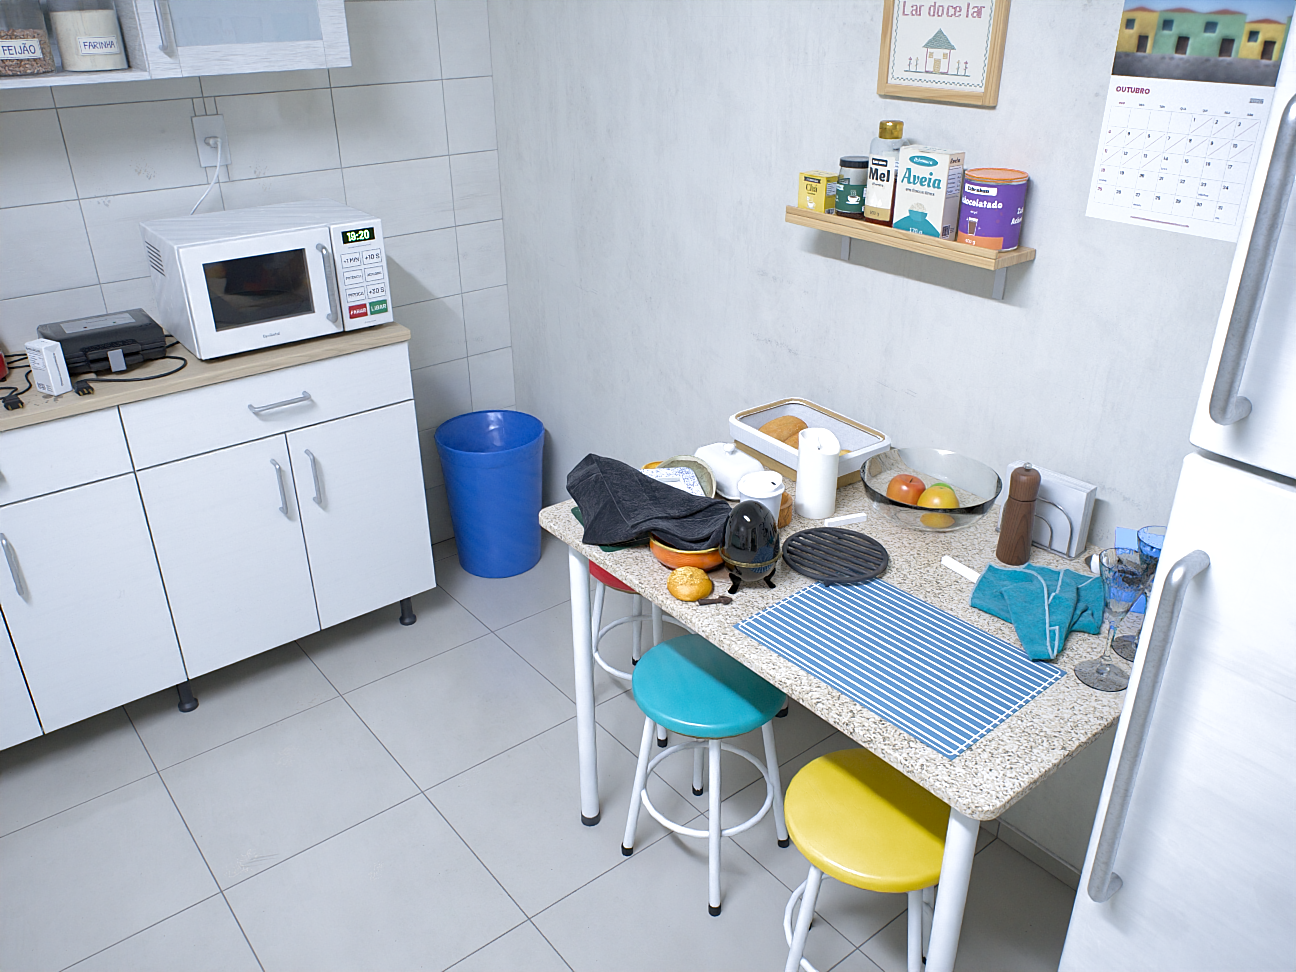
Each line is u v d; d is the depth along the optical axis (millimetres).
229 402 2330
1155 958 1127
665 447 2776
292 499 2510
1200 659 985
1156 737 1047
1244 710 965
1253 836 994
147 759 2451
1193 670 994
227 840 2221
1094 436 1768
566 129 2718
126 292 2522
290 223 2386
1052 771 1322
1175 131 1518
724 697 1915
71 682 2327
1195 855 1051
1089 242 1677
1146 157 1561
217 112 2511
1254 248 799
